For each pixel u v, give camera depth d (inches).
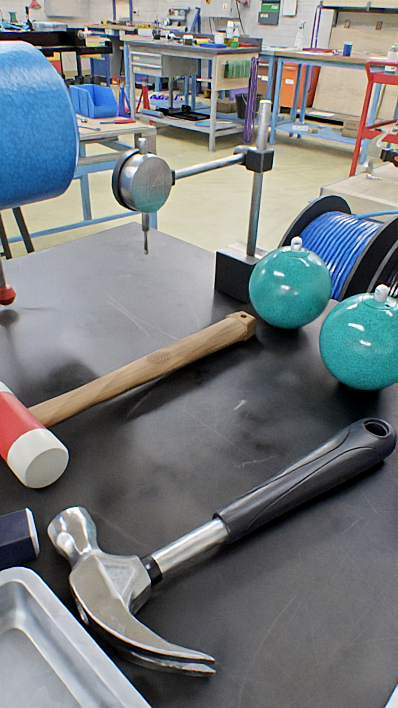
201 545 13.07
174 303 25.22
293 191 161.82
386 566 13.58
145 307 24.79
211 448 17.01
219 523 13.52
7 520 13.26
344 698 10.93
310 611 12.49
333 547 14.01
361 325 17.74
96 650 10.46
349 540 14.21
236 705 10.76
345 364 18.21
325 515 14.89
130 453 16.70
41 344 21.83
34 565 13.27
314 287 21.19
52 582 12.90
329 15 265.50
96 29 348.29
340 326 18.22
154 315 24.18
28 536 12.89
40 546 13.74
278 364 21.17
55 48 131.29
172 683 11.07
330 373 19.60
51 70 19.05
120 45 354.54
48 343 21.91
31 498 15.06
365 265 30.53
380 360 17.62
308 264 21.27
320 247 32.40
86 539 12.84
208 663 10.77
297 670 11.37
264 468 16.34
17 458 14.68
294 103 223.87
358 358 17.82
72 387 19.46
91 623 11.44
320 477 14.87
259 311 22.45
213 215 140.65
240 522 13.53
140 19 351.54
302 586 13.03
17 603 11.98
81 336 22.45
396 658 11.65
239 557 13.66
